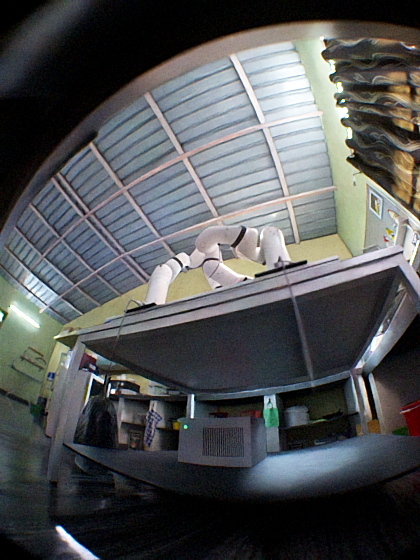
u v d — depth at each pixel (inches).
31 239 135.02
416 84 13.21
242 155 99.57
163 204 128.48
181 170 109.05
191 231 145.12
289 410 64.26
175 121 85.48
